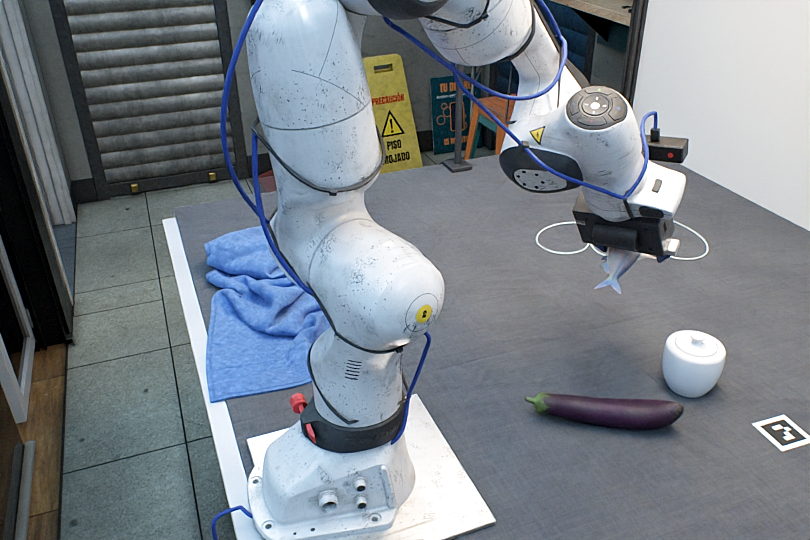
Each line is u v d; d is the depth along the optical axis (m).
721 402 1.120
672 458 1.020
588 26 3.032
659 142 1.034
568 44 3.196
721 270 1.466
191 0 3.302
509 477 0.992
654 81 1.983
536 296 1.389
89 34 3.226
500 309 1.351
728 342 1.254
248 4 3.381
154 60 3.368
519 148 0.909
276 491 0.892
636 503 0.951
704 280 1.433
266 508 0.926
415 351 1.242
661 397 1.132
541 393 1.081
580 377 1.177
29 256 2.352
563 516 0.934
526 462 1.016
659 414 1.038
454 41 0.766
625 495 0.963
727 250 1.537
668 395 1.136
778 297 1.377
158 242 3.180
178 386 2.326
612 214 0.975
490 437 1.060
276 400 1.136
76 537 1.819
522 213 1.702
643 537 0.904
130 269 2.978
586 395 1.138
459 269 1.481
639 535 0.907
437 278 0.742
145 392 2.302
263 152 3.746
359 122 0.680
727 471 0.997
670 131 1.962
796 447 1.035
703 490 0.969
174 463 2.035
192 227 1.658
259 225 1.663
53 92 3.260
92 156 3.450
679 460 1.016
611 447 1.039
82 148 3.417
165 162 3.614
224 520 1.860
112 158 3.505
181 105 3.504
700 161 1.879
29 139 3.130
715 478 0.987
